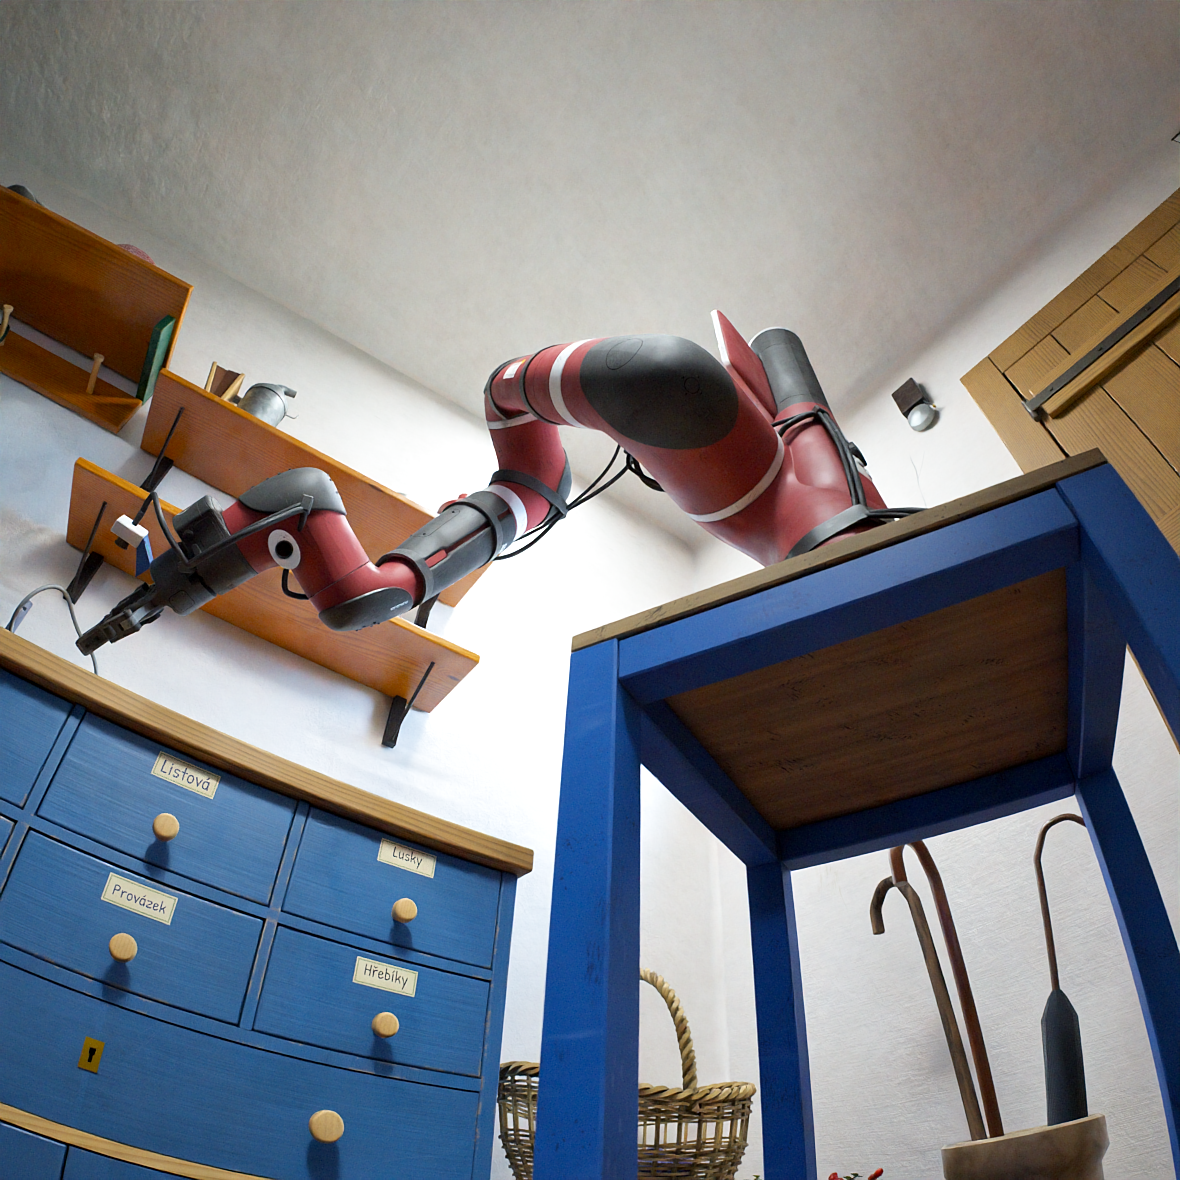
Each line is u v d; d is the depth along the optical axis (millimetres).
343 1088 562
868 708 516
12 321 1215
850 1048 1122
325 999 606
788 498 689
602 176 1593
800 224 1658
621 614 2013
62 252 1124
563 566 1972
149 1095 453
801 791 612
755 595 425
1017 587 418
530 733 1559
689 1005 1378
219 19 1246
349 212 1652
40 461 1124
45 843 516
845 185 1570
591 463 2251
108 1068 444
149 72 1316
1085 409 1246
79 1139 391
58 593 1034
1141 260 1223
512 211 1663
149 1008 498
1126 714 990
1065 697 505
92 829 553
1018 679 488
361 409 1811
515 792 1441
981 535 363
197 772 655
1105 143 1378
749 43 1333
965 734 543
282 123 1463
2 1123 357
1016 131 1405
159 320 1259
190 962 546
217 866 615
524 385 848
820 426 736
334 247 1723
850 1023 1151
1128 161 1371
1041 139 1407
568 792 398
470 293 1833
